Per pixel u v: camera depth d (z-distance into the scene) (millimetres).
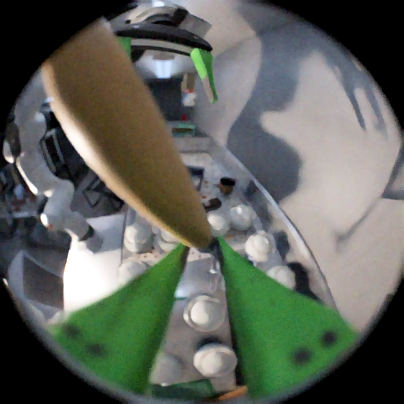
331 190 292
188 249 84
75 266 404
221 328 311
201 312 274
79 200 1766
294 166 449
